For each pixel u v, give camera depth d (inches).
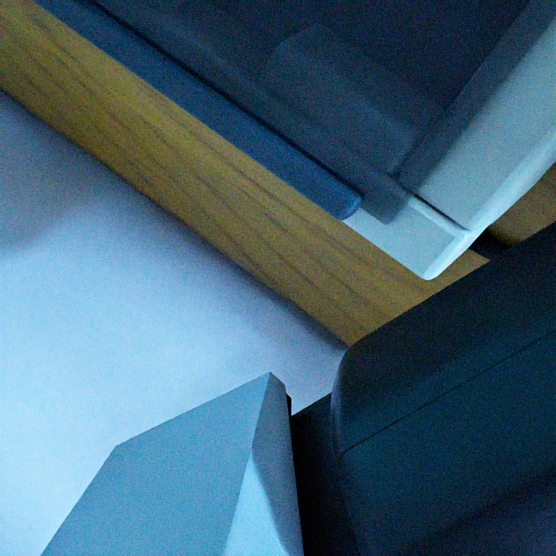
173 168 15.57
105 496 4.70
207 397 14.89
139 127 15.50
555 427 3.72
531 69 9.63
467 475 3.80
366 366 4.58
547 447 3.68
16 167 16.26
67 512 13.25
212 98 11.17
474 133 10.22
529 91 9.75
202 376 15.07
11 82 16.29
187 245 16.41
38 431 13.78
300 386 15.50
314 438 4.69
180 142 15.27
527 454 3.71
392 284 14.70
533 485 3.63
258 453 4.33
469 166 10.42
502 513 3.65
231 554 3.70
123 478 4.77
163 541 4.01
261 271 15.74
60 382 14.31
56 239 15.69
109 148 15.99
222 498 4.05
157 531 4.11
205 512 4.02
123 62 11.47
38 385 14.18
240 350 15.55
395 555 3.77
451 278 14.18
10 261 15.21
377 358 4.58
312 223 14.84
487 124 10.11
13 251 15.33
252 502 4.04
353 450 4.20
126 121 15.57
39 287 15.10
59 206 16.08
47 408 14.02
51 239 15.66
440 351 4.32
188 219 15.93
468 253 13.86
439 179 10.65
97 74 15.39
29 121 16.90
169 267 16.04
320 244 14.96
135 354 14.94
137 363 14.86
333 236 14.78
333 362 15.95
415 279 14.47
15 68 16.11
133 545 4.12
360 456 4.16
